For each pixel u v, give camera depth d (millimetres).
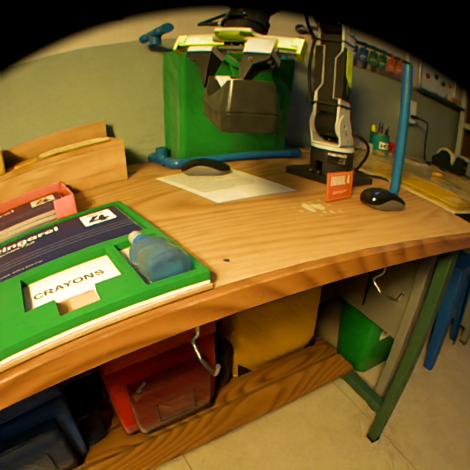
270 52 265
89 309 283
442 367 1338
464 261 1070
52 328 272
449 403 1210
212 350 879
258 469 1064
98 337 290
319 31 360
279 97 639
